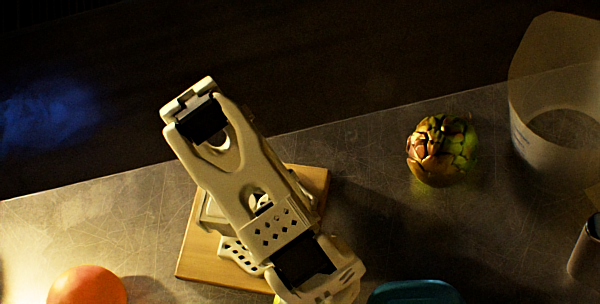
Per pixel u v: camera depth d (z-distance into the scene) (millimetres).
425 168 722
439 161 715
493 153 774
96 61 1978
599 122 763
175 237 812
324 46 1855
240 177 560
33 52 2031
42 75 1997
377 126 811
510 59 1743
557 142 764
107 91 1937
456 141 716
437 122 732
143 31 1982
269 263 562
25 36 2056
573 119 770
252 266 748
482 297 725
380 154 799
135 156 1853
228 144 621
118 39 1989
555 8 1766
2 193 1892
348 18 1870
